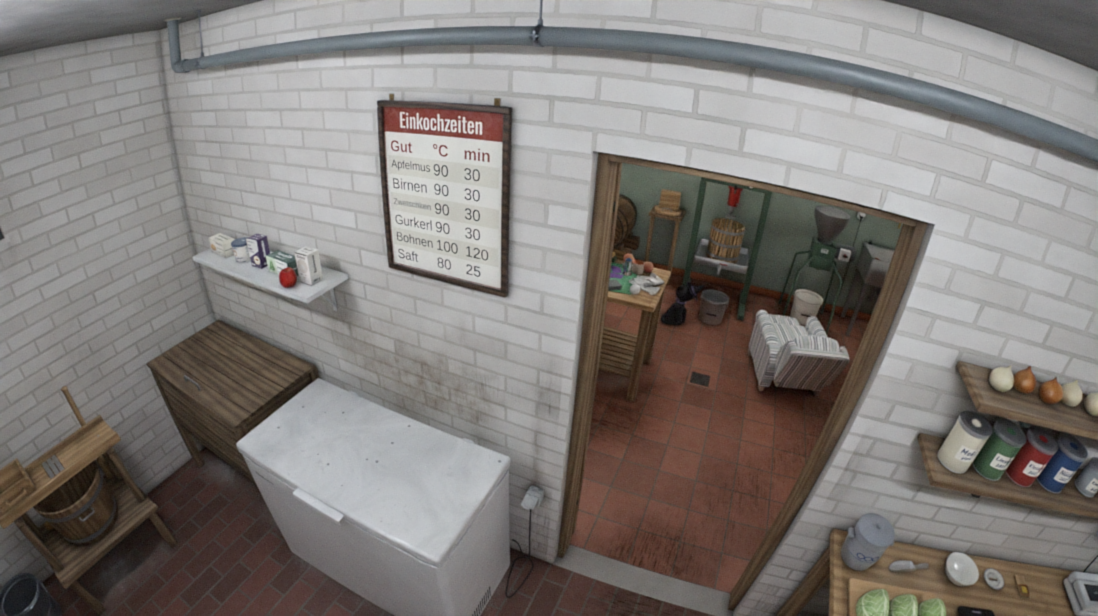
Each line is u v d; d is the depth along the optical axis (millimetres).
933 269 1070
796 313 4541
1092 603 944
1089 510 878
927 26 840
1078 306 898
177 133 2074
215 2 1337
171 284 2317
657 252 5361
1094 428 823
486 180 1482
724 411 3400
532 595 2132
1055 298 927
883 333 1246
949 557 1295
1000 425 1046
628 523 2543
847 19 918
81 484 1768
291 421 1914
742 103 1113
